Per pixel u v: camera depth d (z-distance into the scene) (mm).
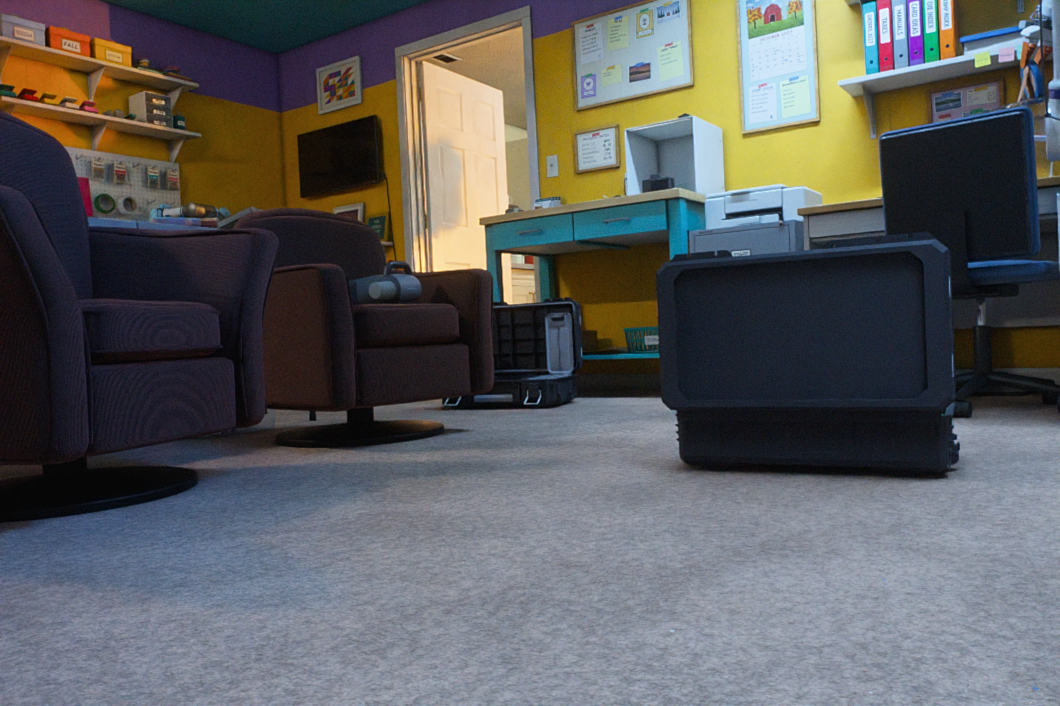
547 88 4533
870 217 3008
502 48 5871
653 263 4222
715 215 3577
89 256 2155
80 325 1537
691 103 4068
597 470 1886
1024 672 725
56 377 1491
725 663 778
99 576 1187
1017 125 2344
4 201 1406
